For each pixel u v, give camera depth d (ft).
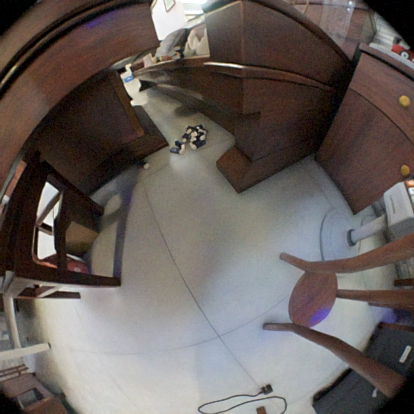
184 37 1.387
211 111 1.851
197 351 0.844
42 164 0.541
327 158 1.204
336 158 1.044
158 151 1.858
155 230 1.394
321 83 0.406
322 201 1.256
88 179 1.639
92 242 1.422
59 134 0.822
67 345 0.698
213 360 0.773
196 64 0.565
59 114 0.631
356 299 0.297
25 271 0.229
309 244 1.113
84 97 0.710
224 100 0.678
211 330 0.943
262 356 0.708
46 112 0.187
